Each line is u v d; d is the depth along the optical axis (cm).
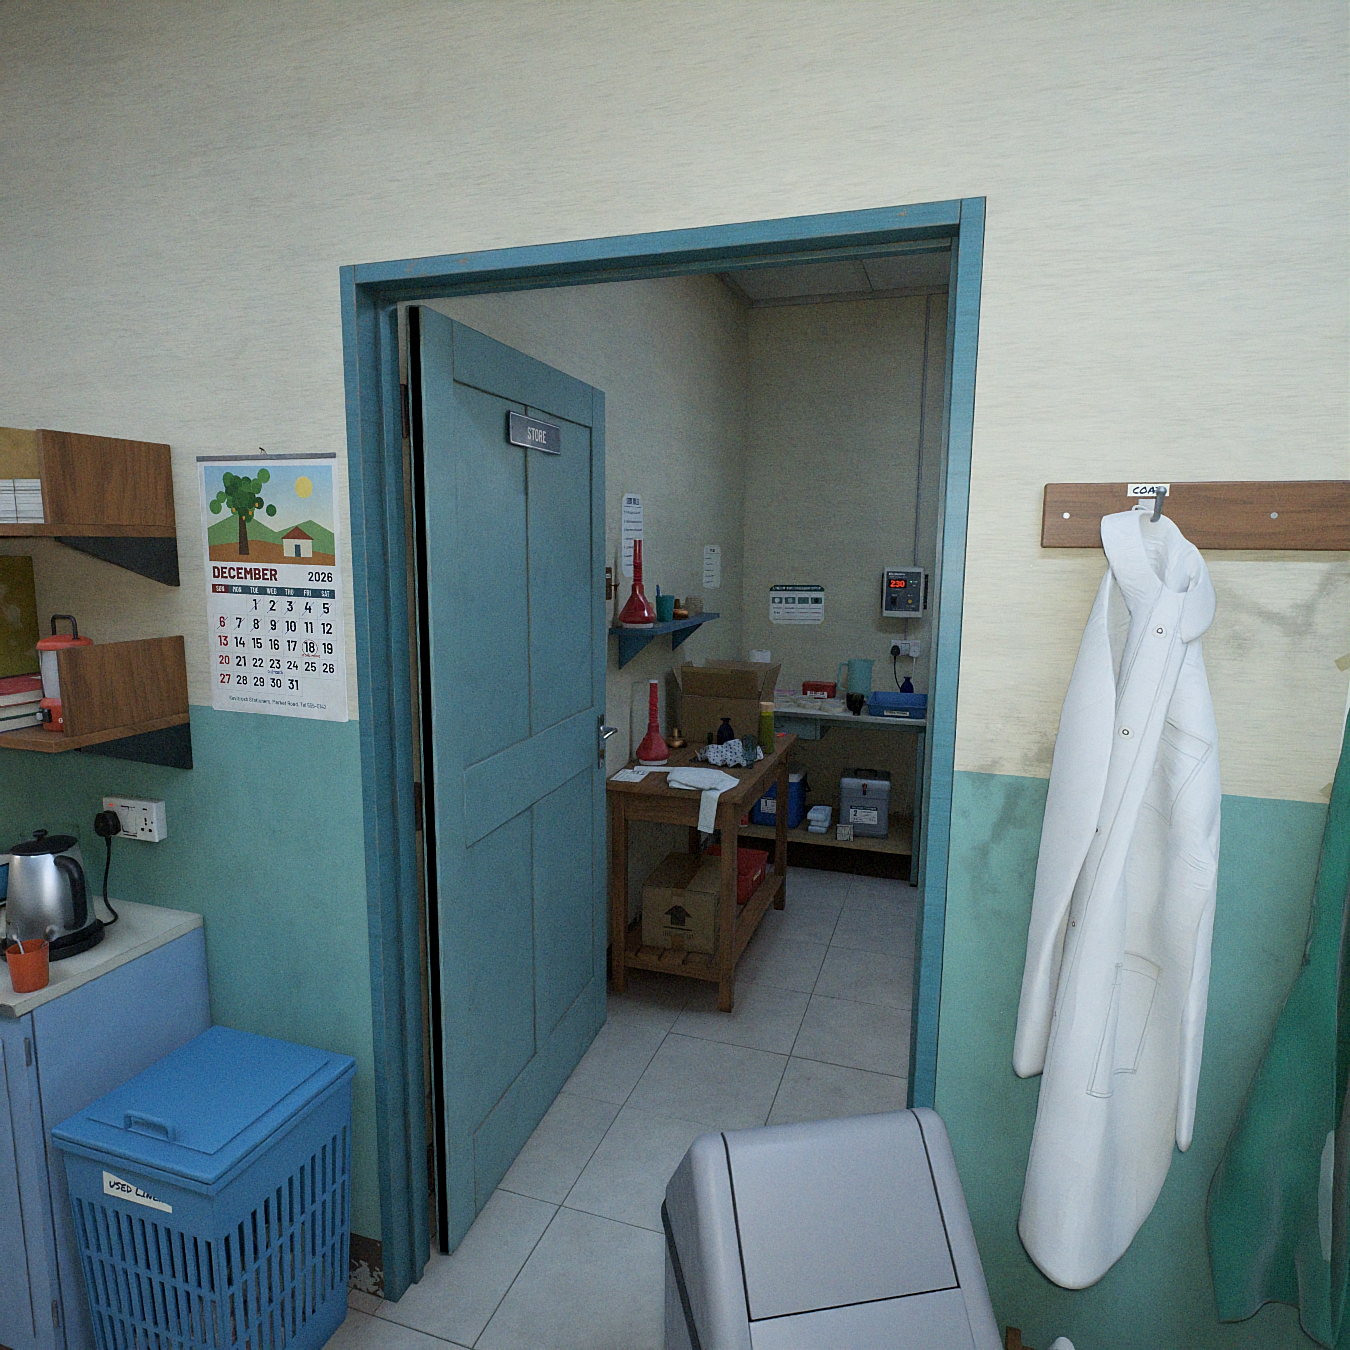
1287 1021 115.6
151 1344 155.6
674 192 135.8
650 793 295.9
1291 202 111.3
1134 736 110.9
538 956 235.4
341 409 160.3
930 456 441.0
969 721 132.4
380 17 147.5
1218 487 116.4
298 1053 174.7
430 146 147.7
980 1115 140.0
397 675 171.5
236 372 166.6
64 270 176.6
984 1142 140.4
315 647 169.1
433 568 175.3
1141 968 120.3
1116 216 117.5
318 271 157.9
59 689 161.6
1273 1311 129.9
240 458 168.5
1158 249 116.5
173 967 181.2
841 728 474.0
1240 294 114.3
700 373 387.1
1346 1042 116.7
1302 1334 129.0
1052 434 123.5
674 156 135.1
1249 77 110.9
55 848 167.1
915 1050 147.1
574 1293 188.1
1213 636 120.5
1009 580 127.9
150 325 171.6
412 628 196.3
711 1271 103.5
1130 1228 126.2
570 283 149.9
